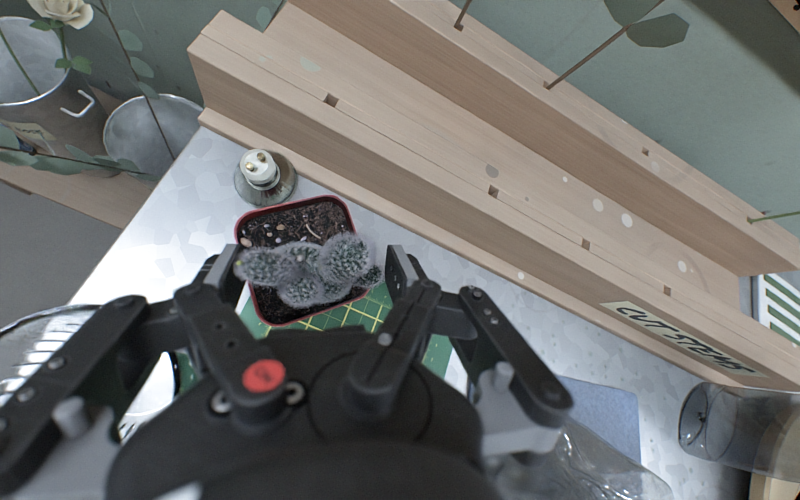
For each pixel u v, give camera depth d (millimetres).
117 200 765
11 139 328
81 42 690
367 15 292
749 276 460
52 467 65
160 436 67
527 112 324
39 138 581
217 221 249
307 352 92
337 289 163
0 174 705
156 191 240
